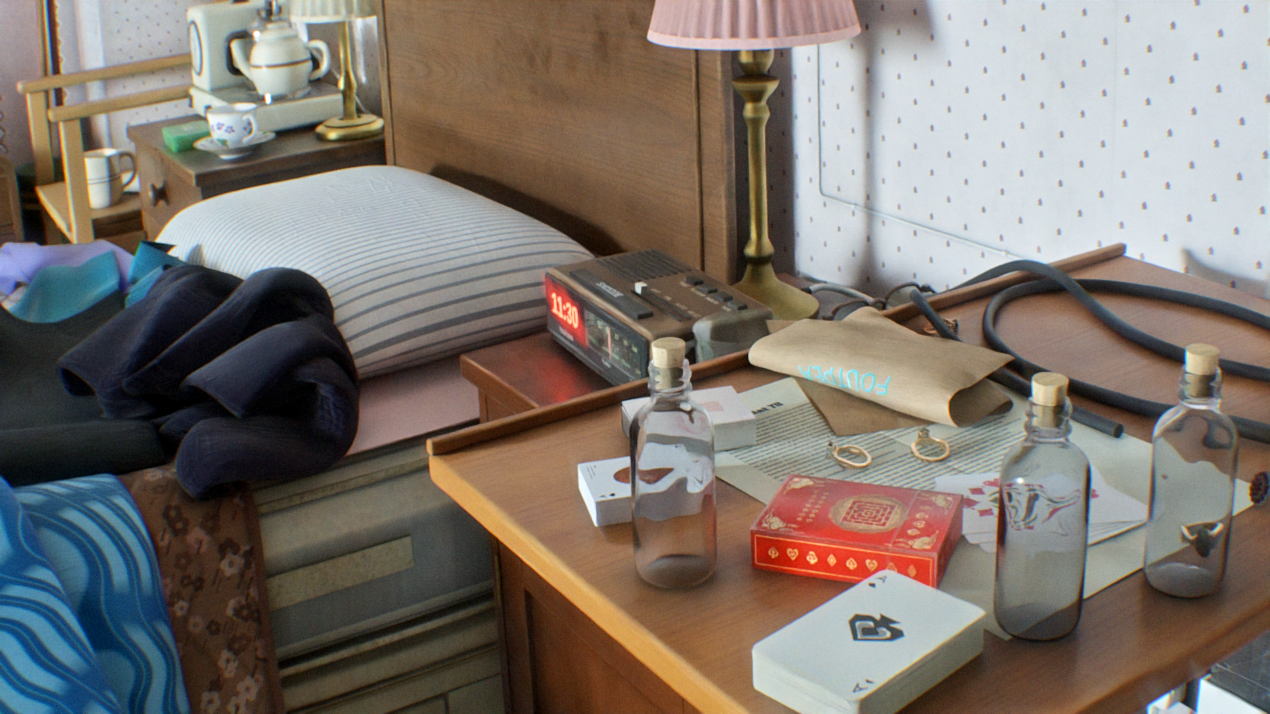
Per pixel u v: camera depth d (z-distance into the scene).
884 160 1.440
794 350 0.891
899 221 1.431
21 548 1.227
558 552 0.704
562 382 1.310
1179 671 0.582
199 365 1.417
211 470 1.321
